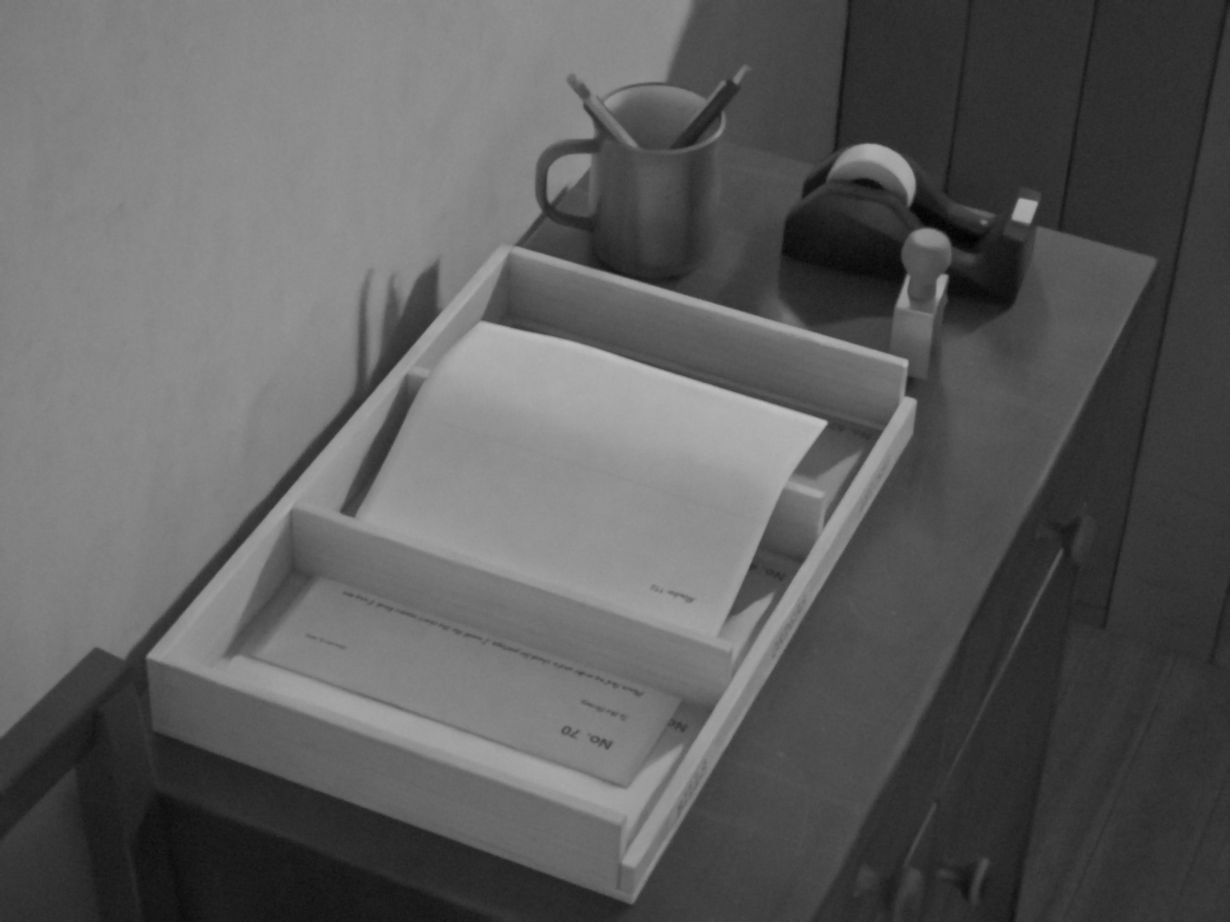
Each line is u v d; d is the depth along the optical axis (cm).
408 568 146.8
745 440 153.5
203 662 143.4
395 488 153.8
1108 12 230.3
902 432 160.1
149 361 140.0
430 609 147.9
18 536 132.8
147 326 138.8
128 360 137.9
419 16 158.3
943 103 242.0
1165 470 254.8
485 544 151.2
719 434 153.8
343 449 152.3
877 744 143.0
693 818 138.6
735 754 142.1
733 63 215.3
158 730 141.7
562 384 156.7
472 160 171.9
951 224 175.9
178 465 146.4
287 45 144.1
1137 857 246.3
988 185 245.0
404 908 135.9
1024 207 172.2
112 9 126.8
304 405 159.1
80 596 140.5
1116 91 234.2
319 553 149.0
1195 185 236.3
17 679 136.8
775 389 164.3
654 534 150.2
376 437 156.1
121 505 141.7
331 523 147.3
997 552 155.0
